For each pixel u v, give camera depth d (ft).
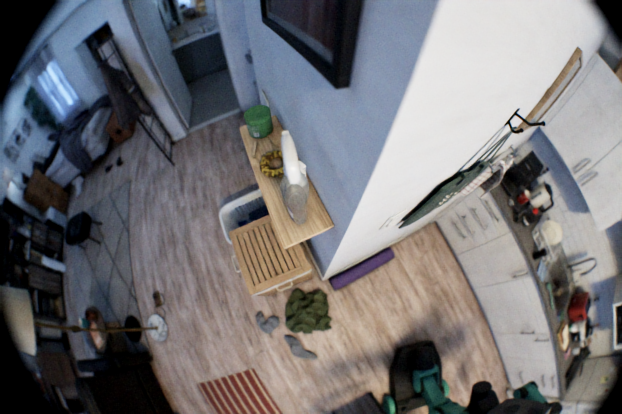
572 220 2.720
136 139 7.640
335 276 5.395
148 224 5.853
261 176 2.049
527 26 0.294
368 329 5.044
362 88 0.671
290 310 5.094
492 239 4.143
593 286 1.924
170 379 3.728
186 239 5.780
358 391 4.221
